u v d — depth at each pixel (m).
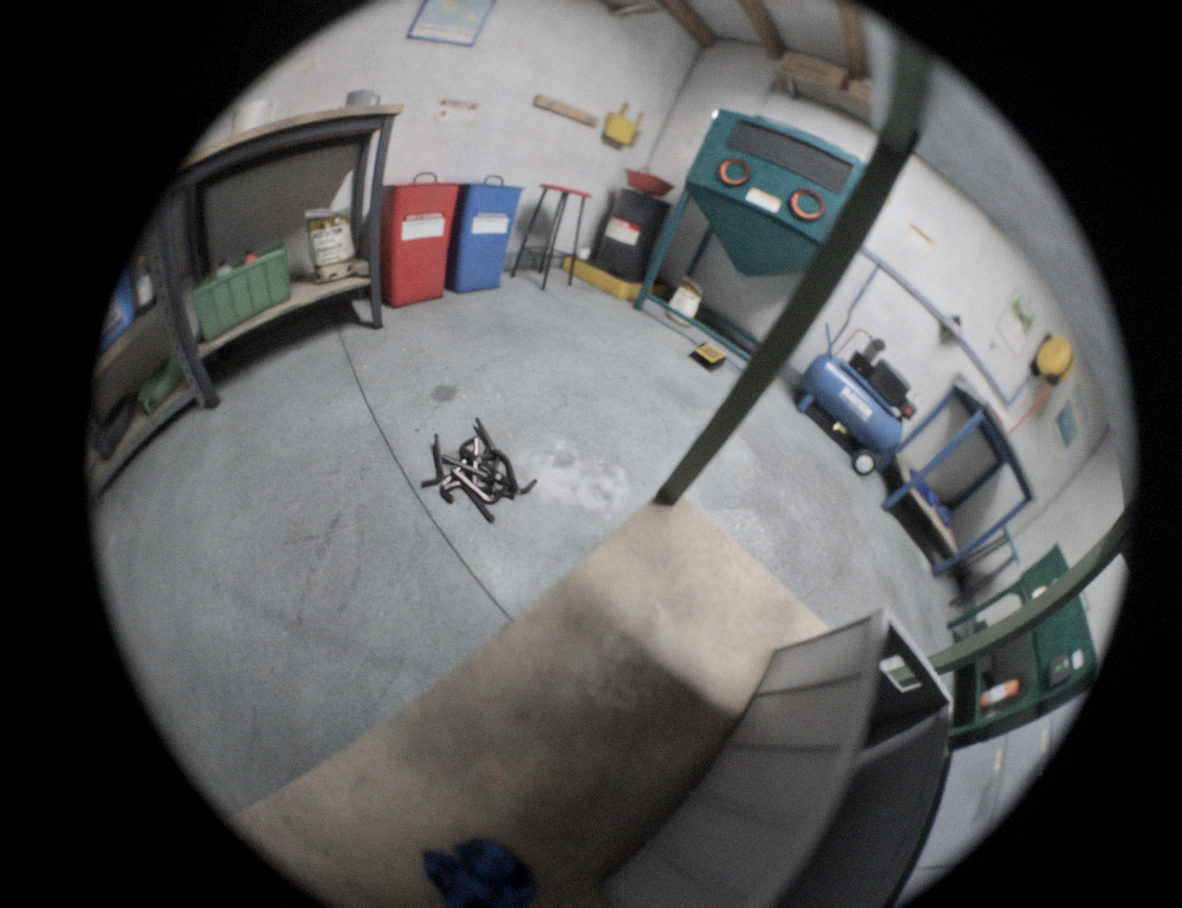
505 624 0.476
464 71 0.365
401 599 0.429
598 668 0.295
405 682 0.340
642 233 1.578
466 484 0.605
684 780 0.217
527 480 0.692
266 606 0.272
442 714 0.206
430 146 0.650
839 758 0.117
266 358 0.584
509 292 1.369
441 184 0.701
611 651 0.313
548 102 0.748
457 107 0.539
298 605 0.317
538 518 0.640
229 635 0.177
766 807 0.121
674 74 0.801
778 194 0.864
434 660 0.387
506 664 0.268
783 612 0.415
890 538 1.120
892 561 1.002
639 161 1.482
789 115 0.747
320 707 0.228
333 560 0.406
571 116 0.899
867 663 0.185
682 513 0.485
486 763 0.186
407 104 0.377
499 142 0.852
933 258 0.753
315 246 0.500
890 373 1.106
